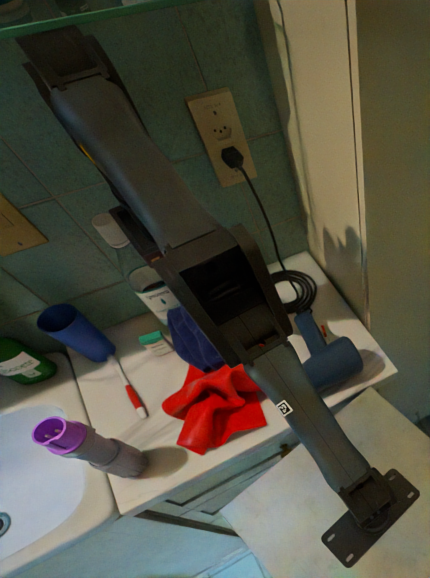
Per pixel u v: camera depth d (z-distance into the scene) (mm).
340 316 721
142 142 265
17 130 433
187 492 660
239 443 601
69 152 473
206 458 589
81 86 257
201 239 260
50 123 443
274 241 639
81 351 622
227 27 458
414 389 1135
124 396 633
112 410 621
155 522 659
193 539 844
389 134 409
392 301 680
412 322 785
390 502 462
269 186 647
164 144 519
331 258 699
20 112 423
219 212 637
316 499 552
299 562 514
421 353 942
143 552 761
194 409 580
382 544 527
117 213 422
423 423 1561
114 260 608
